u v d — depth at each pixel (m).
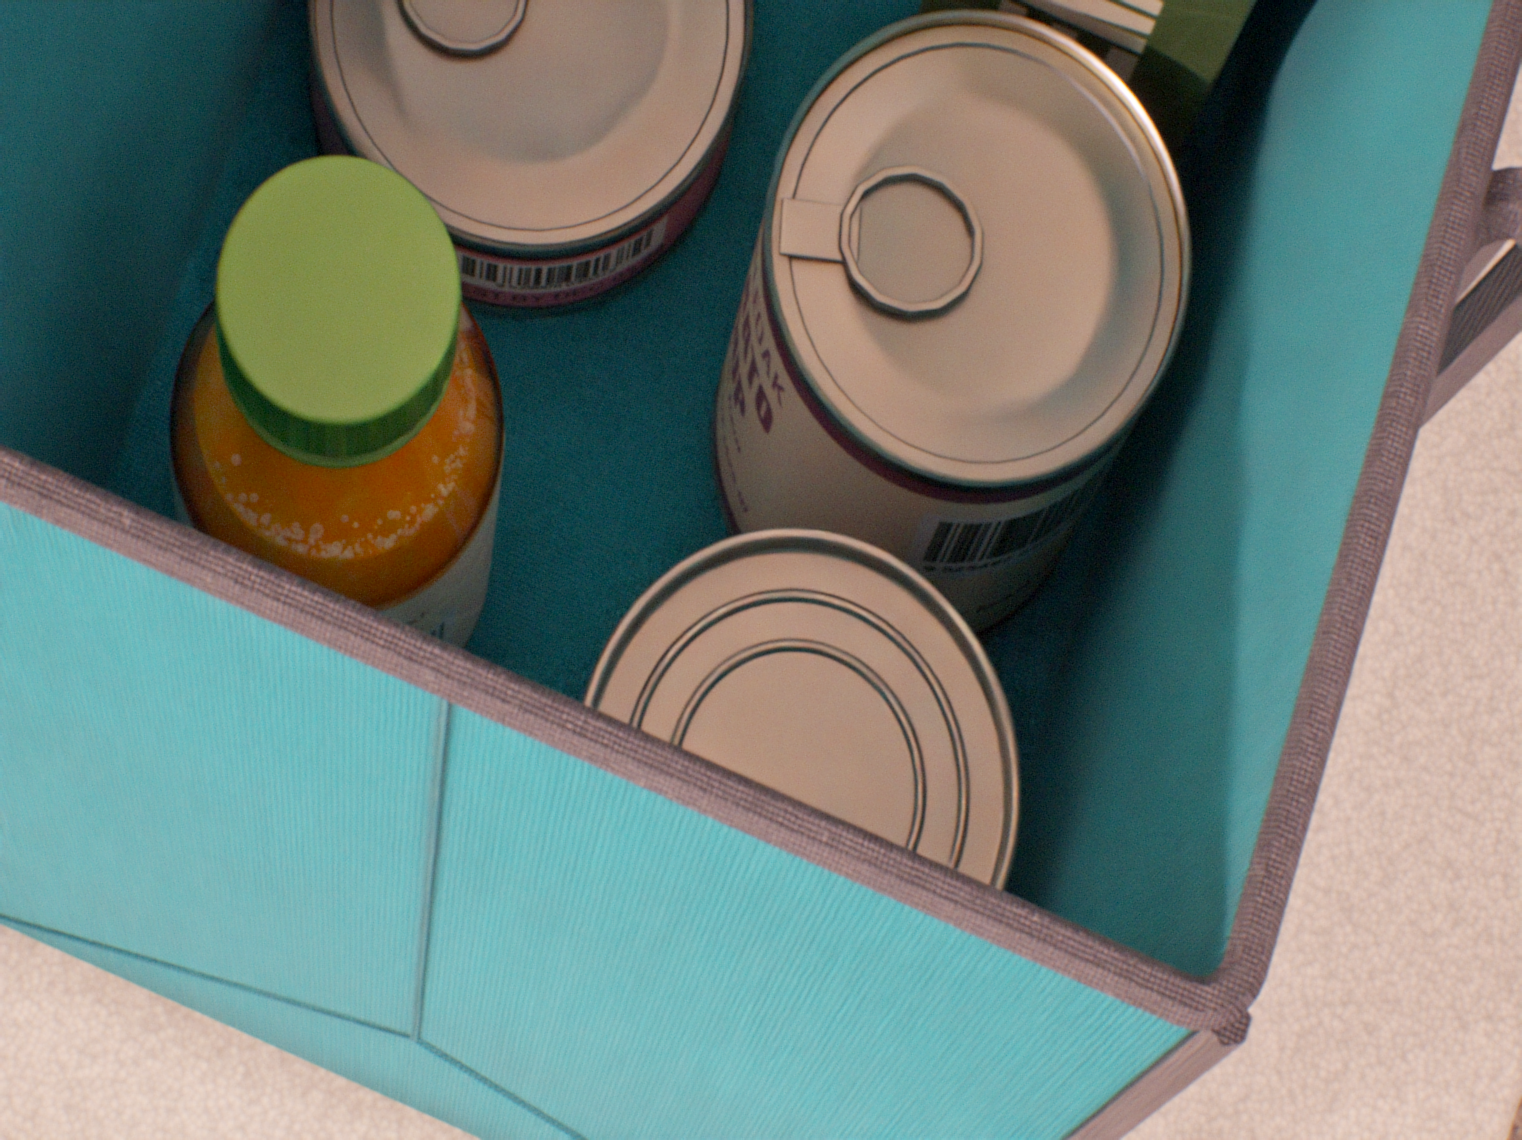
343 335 0.626
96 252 0.693
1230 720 0.532
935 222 0.694
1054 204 0.697
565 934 0.565
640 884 0.520
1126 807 0.611
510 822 0.518
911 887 0.465
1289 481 0.550
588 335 0.790
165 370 0.779
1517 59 0.499
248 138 0.792
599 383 0.788
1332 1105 0.775
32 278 0.648
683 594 0.669
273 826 0.578
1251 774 0.499
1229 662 0.551
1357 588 0.479
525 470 0.782
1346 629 0.478
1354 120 0.606
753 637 0.668
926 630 0.672
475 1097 0.715
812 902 0.492
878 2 0.812
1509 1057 0.780
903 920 0.482
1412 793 0.791
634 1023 0.601
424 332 0.627
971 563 0.723
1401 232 0.521
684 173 0.764
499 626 0.774
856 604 0.671
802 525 0.735
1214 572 0.598
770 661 0.668
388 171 0.633
